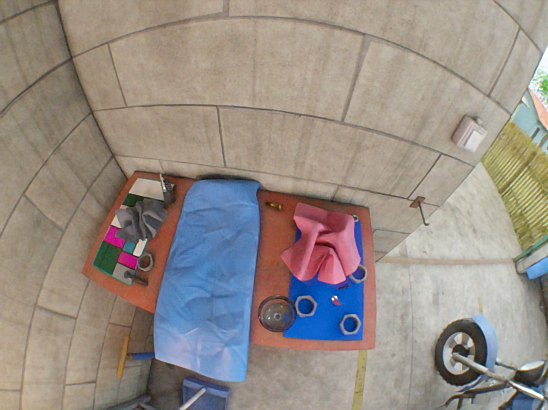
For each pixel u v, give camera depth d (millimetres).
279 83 384
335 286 486
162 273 466
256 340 396
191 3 244
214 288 436
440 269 1440
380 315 1220
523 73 161
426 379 846
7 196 178
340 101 394
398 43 263
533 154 1412
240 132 500
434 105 337
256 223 551
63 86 297
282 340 400
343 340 402
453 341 881
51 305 299
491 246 1593
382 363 990
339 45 298
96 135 507
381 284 1371
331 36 287
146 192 615
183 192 632
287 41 309
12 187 194
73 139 404
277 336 406
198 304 409
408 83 320
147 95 421
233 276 451
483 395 435
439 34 215
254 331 409
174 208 592
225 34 304
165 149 578
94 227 555
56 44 204
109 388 439
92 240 544
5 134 146
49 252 331
